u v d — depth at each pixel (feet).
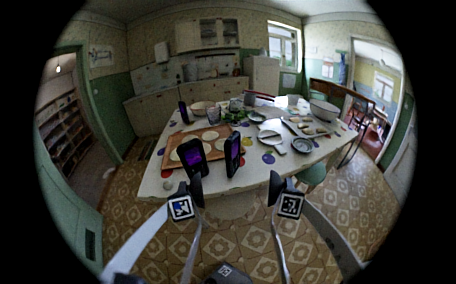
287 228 2.022
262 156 1.184
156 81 6.345
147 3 2.249
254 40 6.027
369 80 5.120
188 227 2.325
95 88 2.508
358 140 4.139
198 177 0.336
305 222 1.989
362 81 6.578
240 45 5.379
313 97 7.471
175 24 3.935
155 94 5.277
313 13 3.174
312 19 3.790
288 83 7.928
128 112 5.323
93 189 2.542
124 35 3.484
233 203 1.671
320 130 1.392
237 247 1.831
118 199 2.646
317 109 1.696
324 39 4.012
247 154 1.234
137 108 5.393
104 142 3.409
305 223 1.963
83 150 5.008
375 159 2.341
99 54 2.082
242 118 1.963
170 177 1.012
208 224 2.424
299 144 1.233
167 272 1.011
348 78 3.573
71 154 2.929
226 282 0.812
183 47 4.904
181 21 3.911
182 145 0.754
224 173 1.040
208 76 7.005
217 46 5.236
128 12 2.075
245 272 1.188
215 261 1.509
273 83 6.148
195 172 0.908
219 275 0.972
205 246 1.874
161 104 5.662
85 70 1.529
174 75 6.465
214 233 2.204
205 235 2.150
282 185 0.311
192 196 0.310
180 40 4.620
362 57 4.653
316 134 1.399
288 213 0.210
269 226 2.207
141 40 4.407
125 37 3.680
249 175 0.995
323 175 1.762
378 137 3.544
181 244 1.856
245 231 2.199
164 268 1.098
